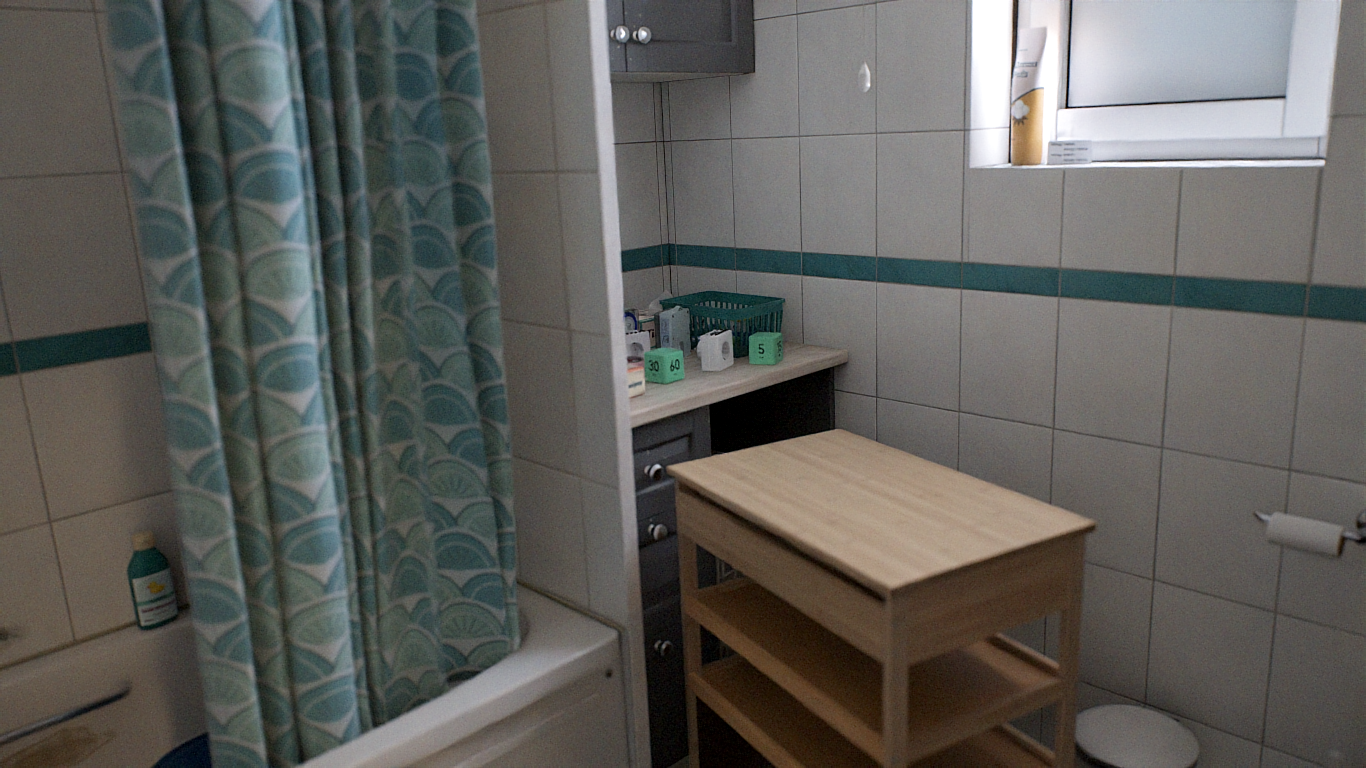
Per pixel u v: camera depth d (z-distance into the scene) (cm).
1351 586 165.5
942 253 206.2
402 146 137.3
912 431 220.1
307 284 132.1
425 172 148.6
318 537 138.6
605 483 167.9
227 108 123.1
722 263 249.9
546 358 172.5
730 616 180.1
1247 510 174.5
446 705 152.0
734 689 185.7
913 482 167.1
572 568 179.7
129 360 176.7
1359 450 160.7
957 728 142.9
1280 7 171.5
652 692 201.6
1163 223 174.7
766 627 175.6
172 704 182.7
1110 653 197.8
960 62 195.1
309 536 137.9
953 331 208.0
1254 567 175.5
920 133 204.3
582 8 148.8
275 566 140.5
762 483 170.0
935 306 209.8
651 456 192.7
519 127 165.0
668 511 197.4
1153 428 183.1
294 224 128.9
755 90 231.9
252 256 127.4
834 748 166.8
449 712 150.1
